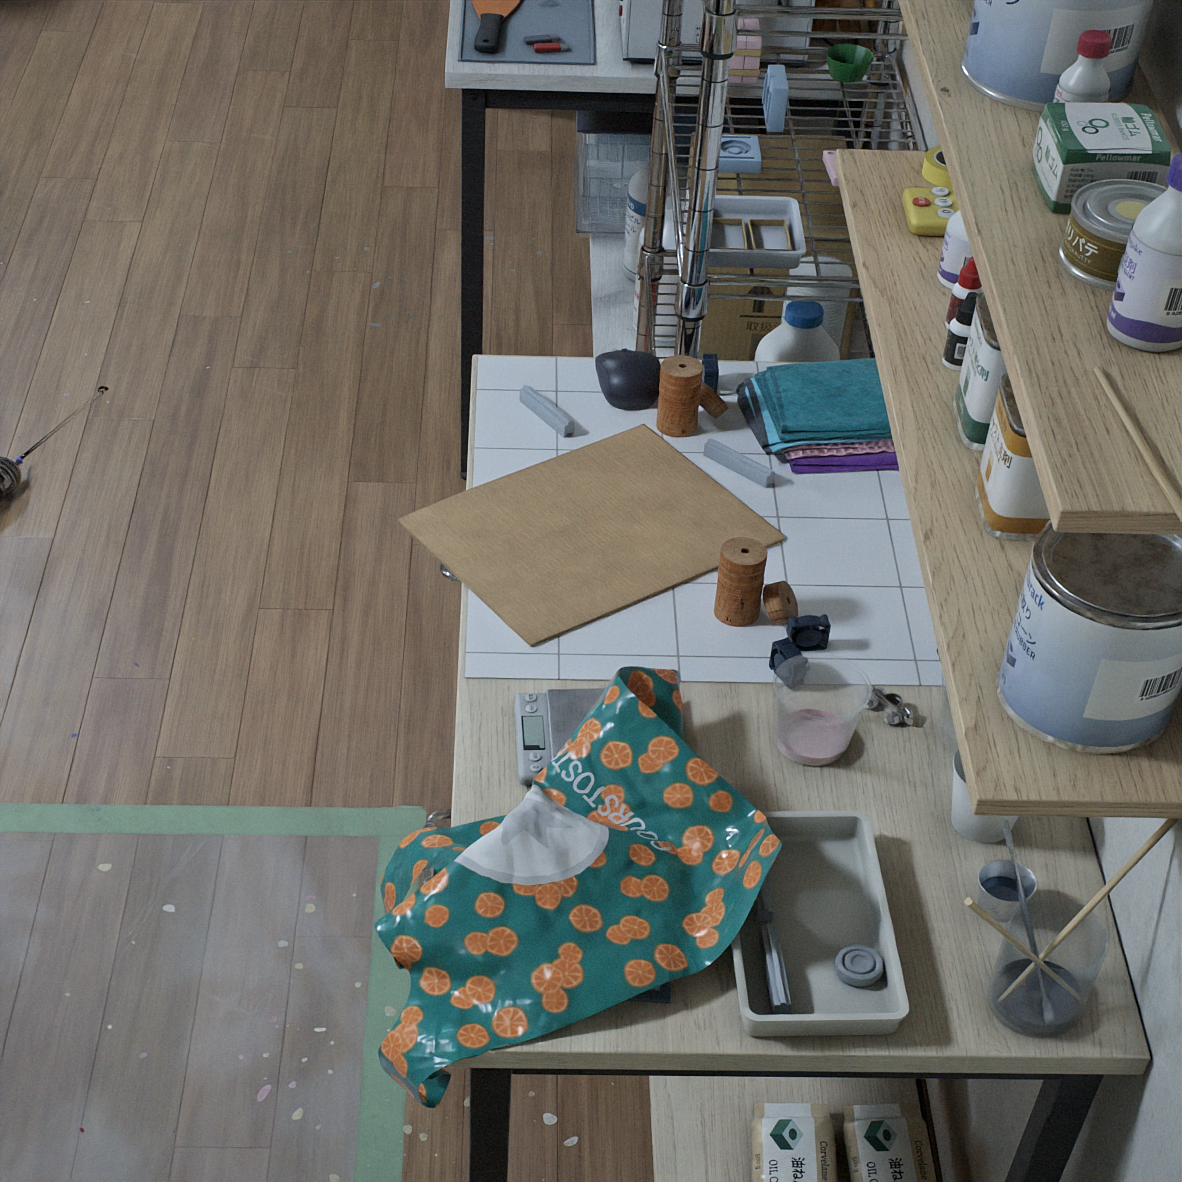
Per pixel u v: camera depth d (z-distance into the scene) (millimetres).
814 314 2231
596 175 3137
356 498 3081
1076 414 1189
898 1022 1479
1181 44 1475
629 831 1581
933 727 1730
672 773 1590
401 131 3931
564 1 2767
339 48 4180
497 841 1518
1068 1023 1491
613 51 2665
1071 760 1328
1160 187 1310
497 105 2663
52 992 2373
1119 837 1578
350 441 3187
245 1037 2336
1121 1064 1488
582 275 3571
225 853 2543
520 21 2717
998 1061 1483
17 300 3446
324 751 2681
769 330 2505
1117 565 1292
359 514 3053
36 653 2800
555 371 2098
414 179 3796
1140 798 1305
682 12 2488
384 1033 2347
